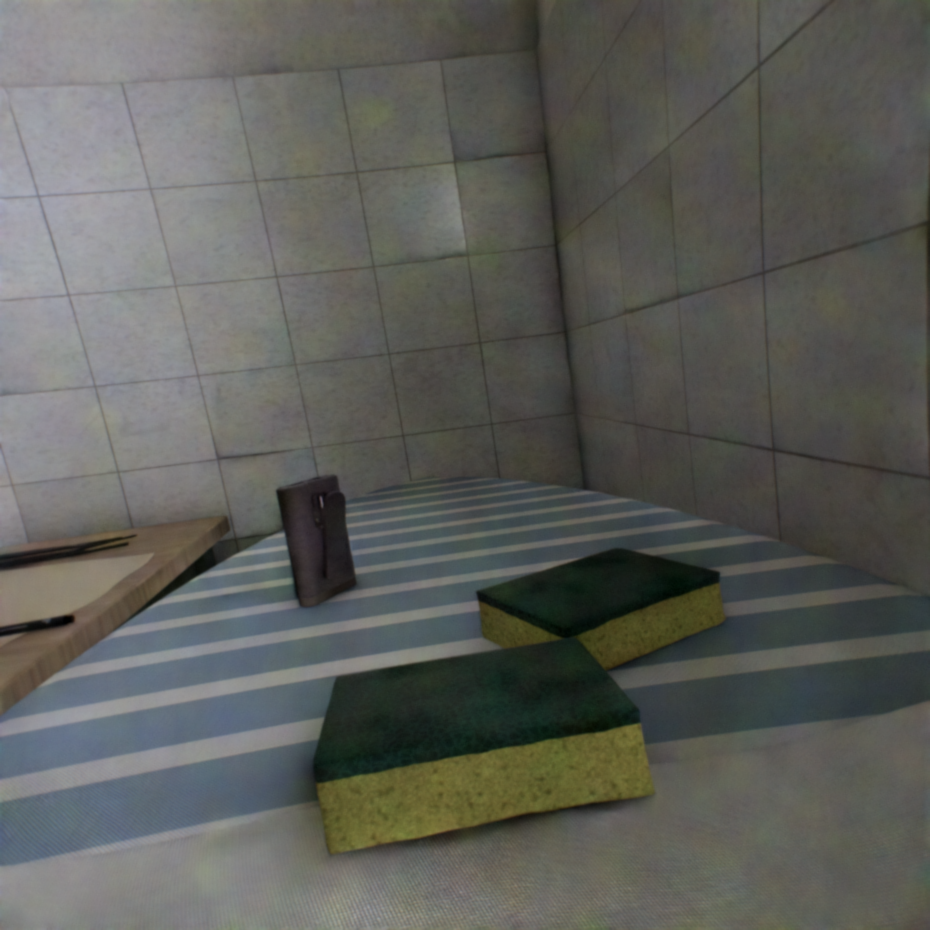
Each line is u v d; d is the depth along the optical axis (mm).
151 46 981
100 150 990
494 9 1011
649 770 164
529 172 1044
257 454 1079
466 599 327
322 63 1002
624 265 781
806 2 429
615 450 924
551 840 160
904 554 412
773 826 157
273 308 1044
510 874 152
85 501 1068
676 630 253
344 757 158
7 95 971
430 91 1013
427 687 192
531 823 166
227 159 1005
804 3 431
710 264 581
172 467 1071
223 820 185
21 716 268
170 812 192
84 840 187
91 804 202
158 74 987
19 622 640
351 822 157
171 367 1045
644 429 799
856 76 395
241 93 993
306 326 1052
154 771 214
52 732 251
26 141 981
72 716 261
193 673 284
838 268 427
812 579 302
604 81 765
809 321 461
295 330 1052
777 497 535
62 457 1054
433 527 490
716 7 526
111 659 313
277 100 998
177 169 1002
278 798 190
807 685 215
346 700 192
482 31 1014
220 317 1039
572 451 1123
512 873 152
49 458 1053
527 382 1097
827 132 422
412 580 369
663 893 143
